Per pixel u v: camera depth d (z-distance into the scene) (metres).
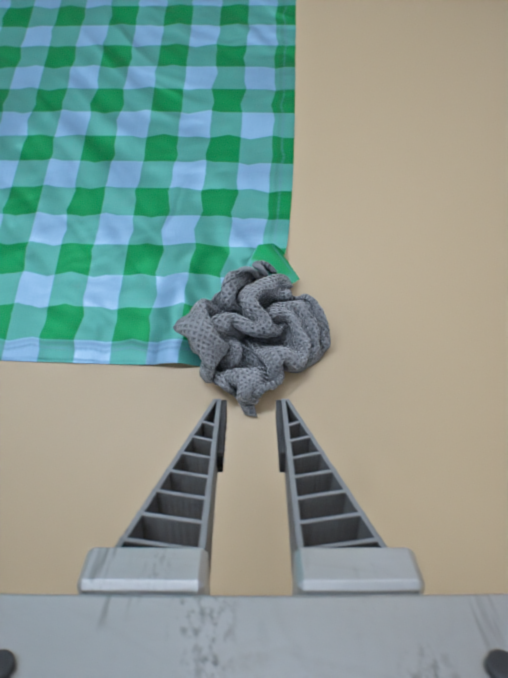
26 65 0.348
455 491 0.243
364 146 0.314
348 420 0.257
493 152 0.309
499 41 0.341
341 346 0.270
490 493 0.242
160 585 0.113
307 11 0.356
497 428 0.253
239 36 0.349
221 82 0.335
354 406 0.259
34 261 0.294
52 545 0.242
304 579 0.114
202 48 0.347
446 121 0.319
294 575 0.121
